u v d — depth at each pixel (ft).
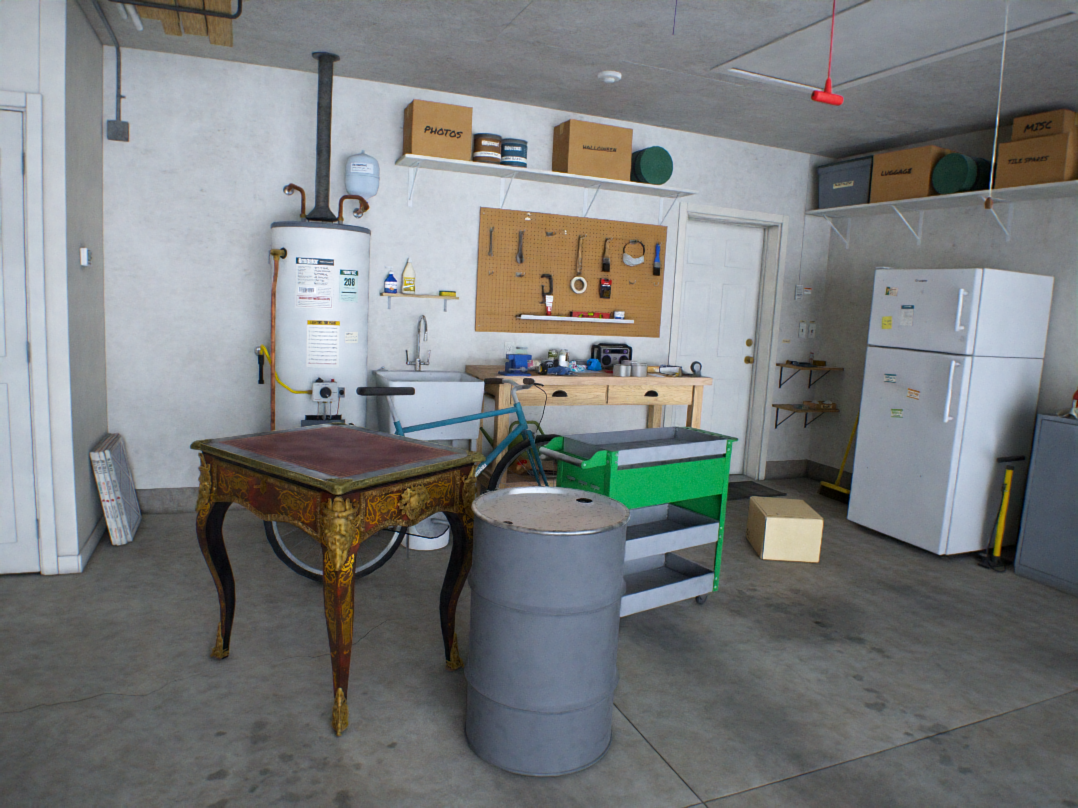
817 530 12.748
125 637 8.725
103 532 12.287
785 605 10.876
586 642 6.559
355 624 9.529
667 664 8.899
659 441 10.959
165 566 11.045
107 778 6.159
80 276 10.815
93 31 11.256
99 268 12.255
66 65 9.628
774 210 17.956
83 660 8.103
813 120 14.951
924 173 14.792
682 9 9.733
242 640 8.882
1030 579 12.365
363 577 11.134
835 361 18.627
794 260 18.424
